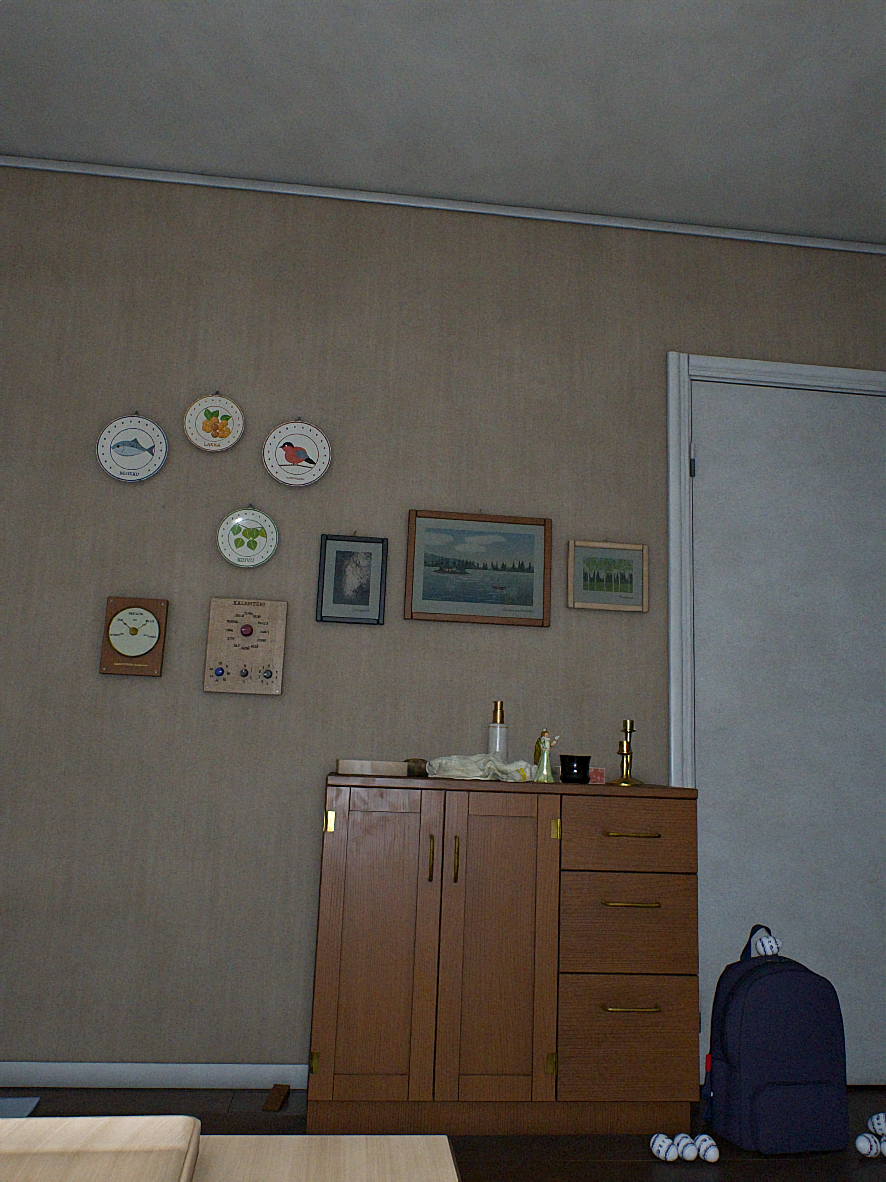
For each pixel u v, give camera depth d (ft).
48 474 8.175
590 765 8.237
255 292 8.699
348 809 6.826
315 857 7.837
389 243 8.942
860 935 8.233
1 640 7.875
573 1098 6.633
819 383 9.132
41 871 7.579
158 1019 7.474
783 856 8.286
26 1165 2.755
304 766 7.963
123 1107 6.945
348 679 8.139
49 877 7.577
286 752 7.967
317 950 6.624
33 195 8.632
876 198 8.759
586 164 8.443
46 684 7.850
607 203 9.020
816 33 6.824
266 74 7.475
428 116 7.893
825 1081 6.774
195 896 7.675
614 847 6.990
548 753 7.222
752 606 8.684
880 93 7.400
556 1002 6.740
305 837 7.857
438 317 8.858
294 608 8.200
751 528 8.826
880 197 8.741
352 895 6.738
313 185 8.925
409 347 8.769
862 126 7.789
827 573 8.828
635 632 8.505
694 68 7.221
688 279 9.230
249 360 8.571
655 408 8.935
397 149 8.342
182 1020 7.493
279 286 8.737
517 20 6.823
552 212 9.154
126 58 7.358
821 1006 6.896
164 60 7.364
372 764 7.091
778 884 8.235
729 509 8.836
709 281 9.252
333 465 8.477
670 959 6.885
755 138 7.997
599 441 8.809
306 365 8.623
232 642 8.035
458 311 8.892
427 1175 2.846
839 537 8.910
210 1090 7.368
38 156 8.642
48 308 8.450
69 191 8.678
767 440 9.012
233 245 8.761
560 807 7.040
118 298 8.541
